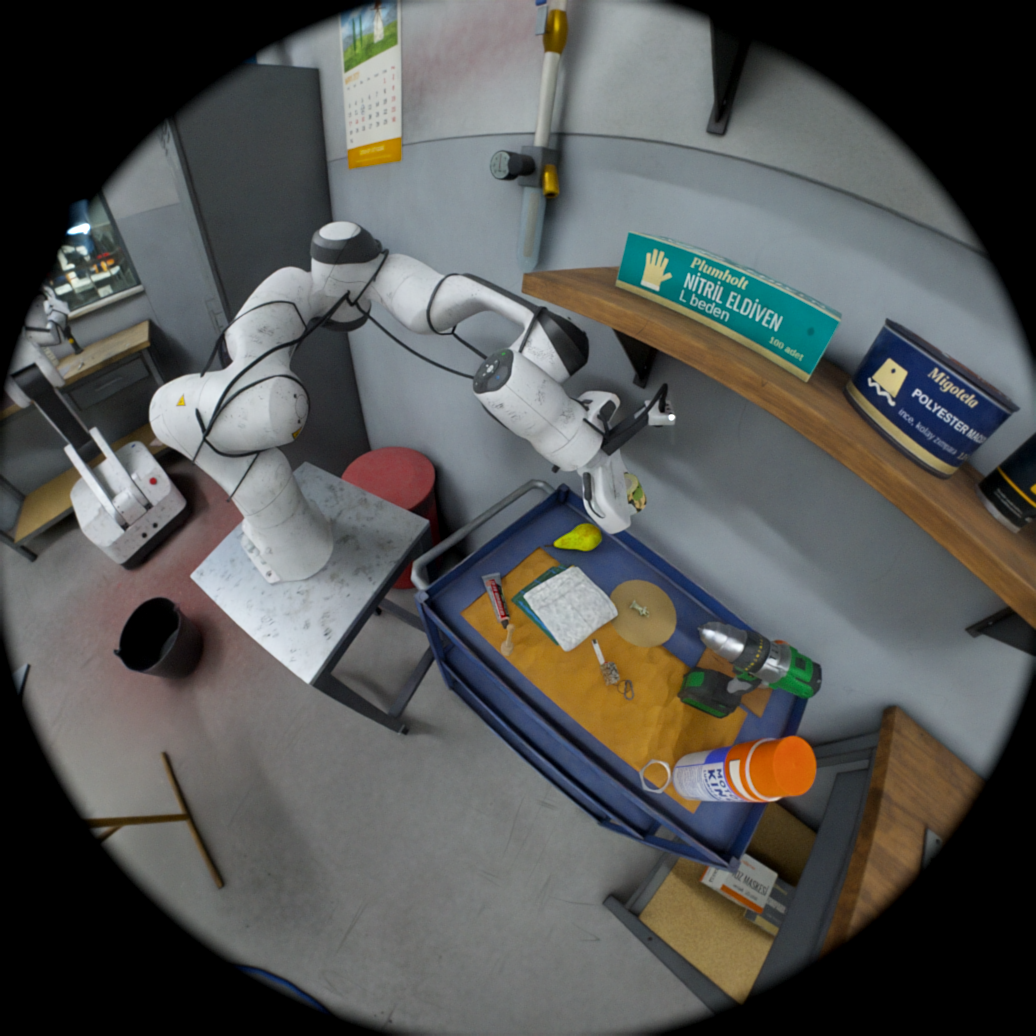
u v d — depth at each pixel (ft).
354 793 3.095
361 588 1.976
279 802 2.826
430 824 3.015
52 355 3.362
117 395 5.030
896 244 0.728
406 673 4.135
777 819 2.691
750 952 1.799
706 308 0.987
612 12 0.752
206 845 2.278
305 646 1.697
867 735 1.635
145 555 4.267
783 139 0.770
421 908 2.389
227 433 1.133
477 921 2.366
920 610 1.243
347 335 4.291
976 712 1.094
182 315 5.356
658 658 2.021
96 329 4.039
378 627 4.470
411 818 3.028
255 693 3.574
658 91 0.907
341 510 2.318
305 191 2.618
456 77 1.325
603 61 0.924
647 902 2.226
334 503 2.349
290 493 1.640
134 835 2.064
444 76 1.353
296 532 1.768
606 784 2.374
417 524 2.318
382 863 2.644
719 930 1.980
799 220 0.925
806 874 1.307
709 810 1.429
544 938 2.288
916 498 0.618
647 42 0.781
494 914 2.433
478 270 2.252
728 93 0.762
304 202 2.697
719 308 0.955
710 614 2.246
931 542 1.102
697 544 2.264
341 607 1.881
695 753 1.551
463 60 1.226
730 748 1.266
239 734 3.198
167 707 3.118
